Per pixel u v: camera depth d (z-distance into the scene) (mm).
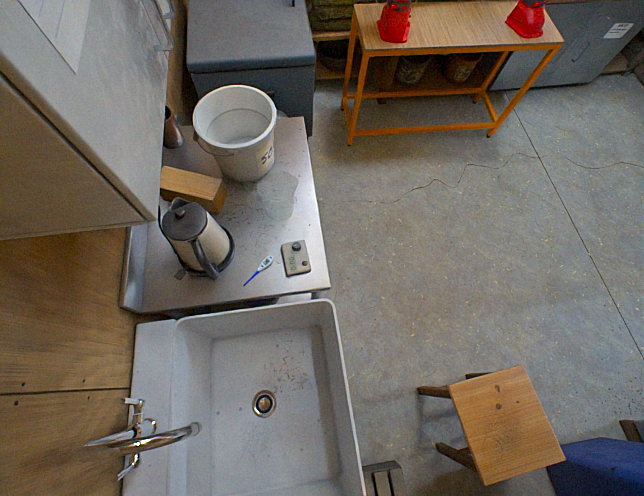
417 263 1962
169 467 795
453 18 1757
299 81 1552
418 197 2158
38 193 382
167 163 1166
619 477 1169
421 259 1974
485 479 1145
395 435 1585
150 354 900
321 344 1223
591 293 1924
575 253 2029
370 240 2014
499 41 1691
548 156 2343
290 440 1092
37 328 585
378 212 2099
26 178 356
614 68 2663
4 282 529
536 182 2244
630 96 2633
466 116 2476
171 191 1023
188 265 958
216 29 1480
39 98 272
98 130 351
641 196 2228
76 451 521
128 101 432
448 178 2231
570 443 1577
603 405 1674
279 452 1076
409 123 2426
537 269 1975
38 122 291
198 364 1063
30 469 537
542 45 1719
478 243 2033
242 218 1085
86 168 355
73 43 323
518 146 2372
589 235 2086
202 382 1076
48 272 627
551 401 1673
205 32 1468
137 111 457
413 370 1711
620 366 1758
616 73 2743
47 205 406
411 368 1714
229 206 1102
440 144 2353
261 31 1486
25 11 263
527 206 2160
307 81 1559
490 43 1681
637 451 1321
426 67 2541
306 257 1008
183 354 959
